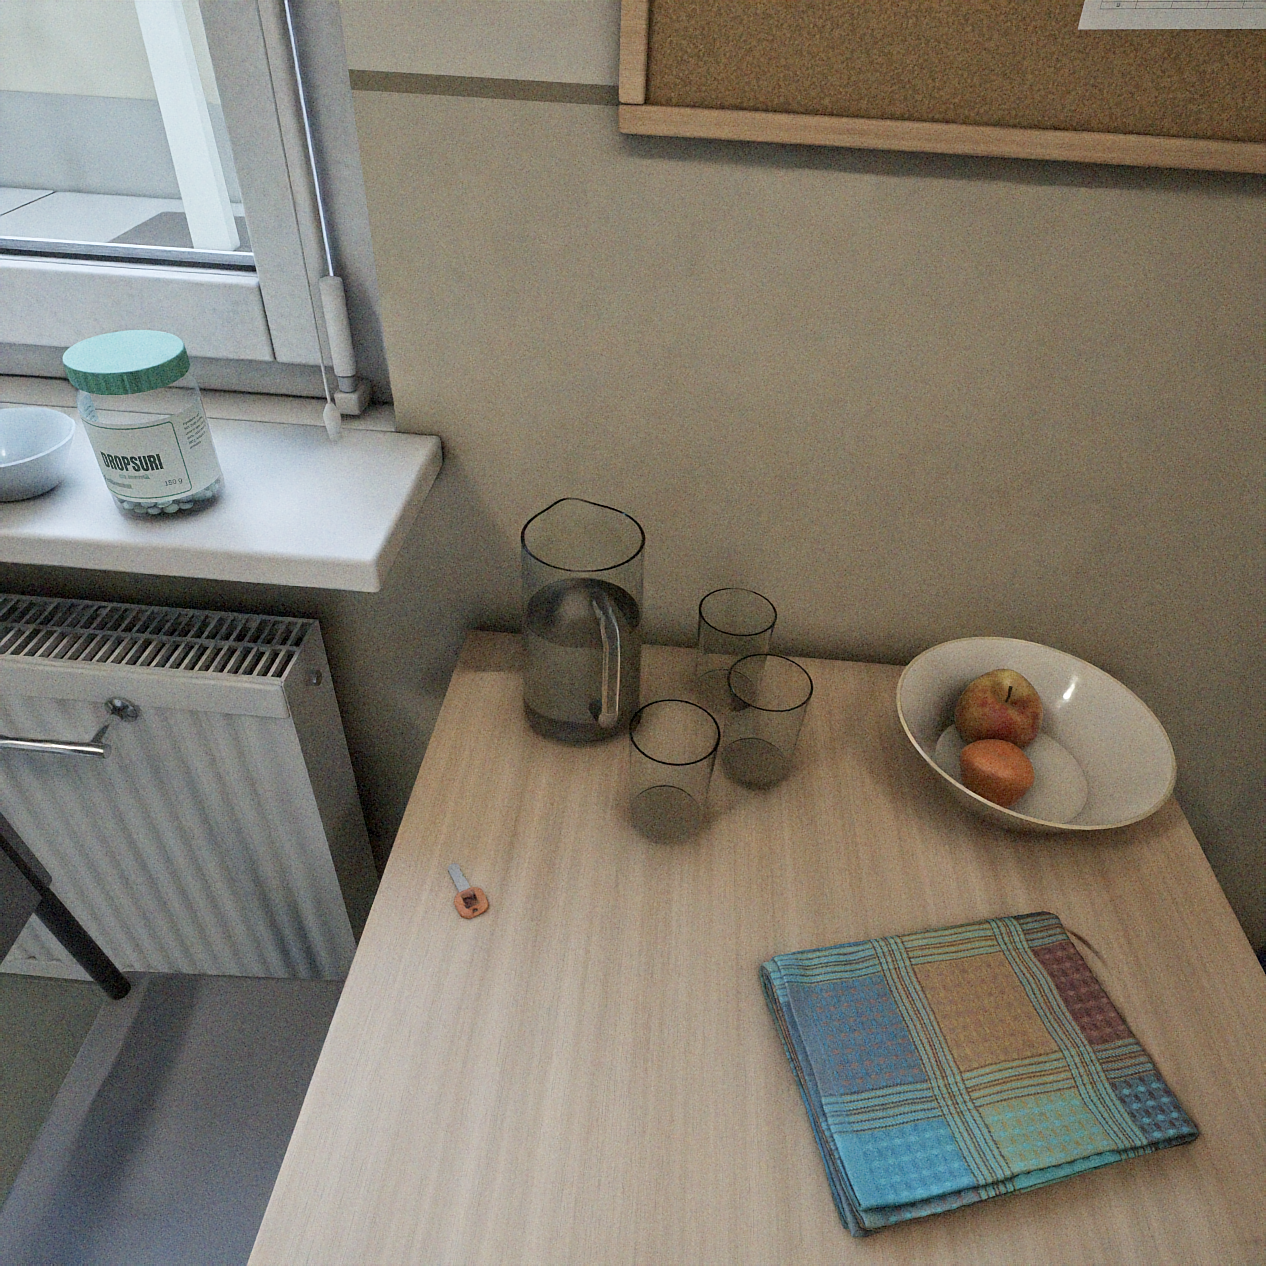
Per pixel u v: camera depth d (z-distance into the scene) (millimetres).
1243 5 548
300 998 900
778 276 684
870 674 887
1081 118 593
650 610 899
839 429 759
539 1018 602
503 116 630
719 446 778
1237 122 587
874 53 579
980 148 603
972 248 660
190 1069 842
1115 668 898
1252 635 860
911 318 696
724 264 681
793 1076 579
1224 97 579
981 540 817
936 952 634
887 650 907
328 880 1032
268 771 908
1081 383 718
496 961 632
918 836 734
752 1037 598
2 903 739
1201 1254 511
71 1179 767
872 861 712
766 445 774
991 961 634
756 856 712
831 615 885
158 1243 734
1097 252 655
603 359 737
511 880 685
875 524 815
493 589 898
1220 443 740
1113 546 810
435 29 600
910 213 648
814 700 854
